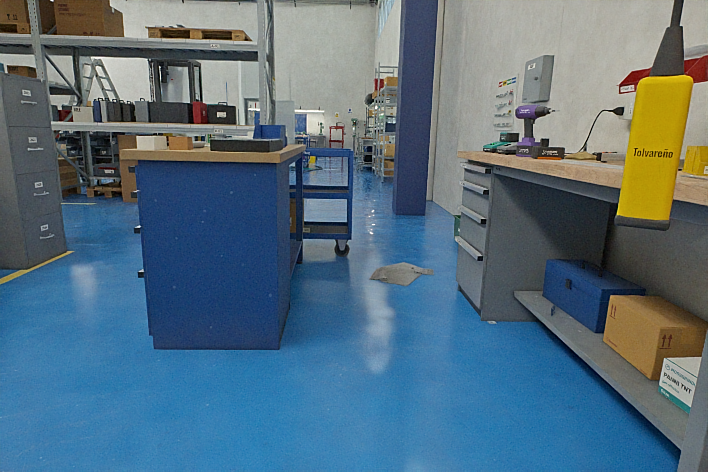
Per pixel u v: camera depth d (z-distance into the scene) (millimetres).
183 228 1904
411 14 5054
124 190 6008
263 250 1938
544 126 3196
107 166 6520
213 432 1477
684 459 986
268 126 2513
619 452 1429
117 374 1811
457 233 4297
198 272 1950
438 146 6541
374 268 3330
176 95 10697
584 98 2683
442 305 2634
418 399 1690
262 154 1818
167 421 1527
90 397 1652
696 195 915
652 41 2108
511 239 2322
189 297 1974
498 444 1453
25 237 3081
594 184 1355
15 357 1925
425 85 5232
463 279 2709
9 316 2337
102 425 1498
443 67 6304
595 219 2315
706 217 943
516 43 3723
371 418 1570
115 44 5563
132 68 18281
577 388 1791
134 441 1426
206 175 1858
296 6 17985
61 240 3485
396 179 5532
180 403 1629
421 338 2199
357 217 5353
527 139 2052
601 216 2312
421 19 5070
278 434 1475
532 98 3223
